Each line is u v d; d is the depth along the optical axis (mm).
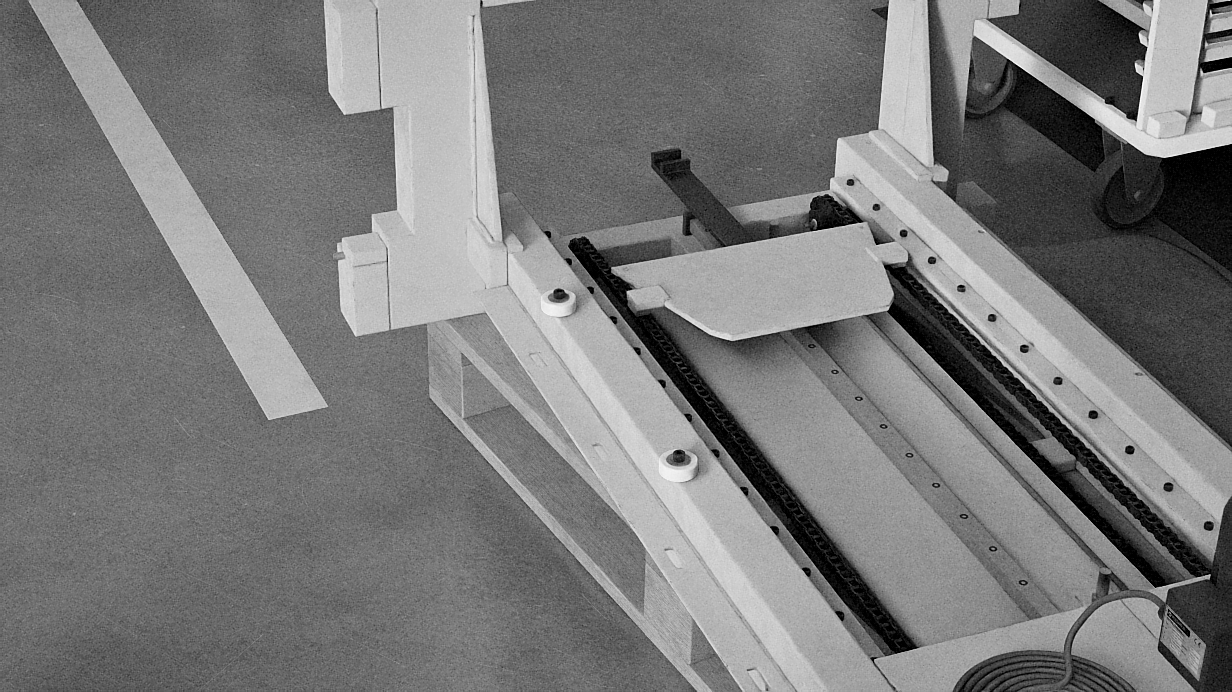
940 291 2692
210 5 4014
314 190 3405
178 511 2687
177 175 3440
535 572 2595
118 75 3751
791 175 3472
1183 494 2318
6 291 3130
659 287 2637
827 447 2450
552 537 2654
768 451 2442
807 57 3857
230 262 3209
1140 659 2040
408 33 2579
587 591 2566
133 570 2586
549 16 3992
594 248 2759
